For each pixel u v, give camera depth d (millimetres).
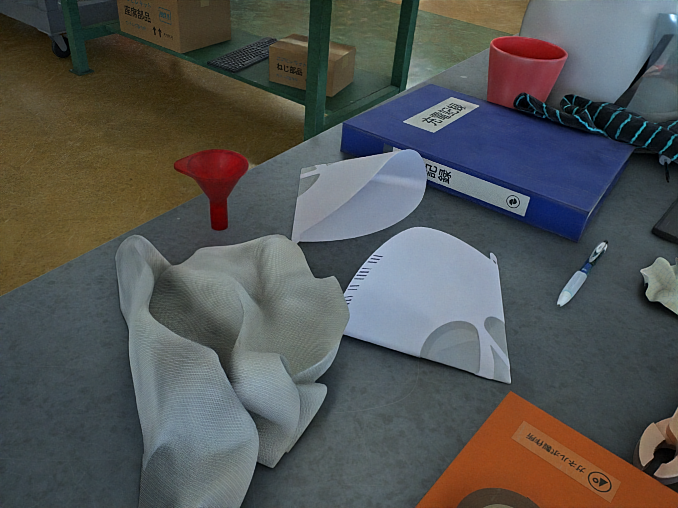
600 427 440
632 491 383
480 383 465
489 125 787
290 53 2252
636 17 809
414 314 475
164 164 2150
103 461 386
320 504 374
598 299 560
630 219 681
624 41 821
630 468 397
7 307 491
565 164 706
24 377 435
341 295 476
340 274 559
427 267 487
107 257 553
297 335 479
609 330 526
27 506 358
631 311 549
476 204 680
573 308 546
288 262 512
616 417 448
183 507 360
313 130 2039
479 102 863
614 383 476
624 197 721
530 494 376
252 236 597
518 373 476
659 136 777
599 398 462
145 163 2145
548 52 882
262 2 3952
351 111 2187
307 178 683
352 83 2407
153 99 2591
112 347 465
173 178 2077
